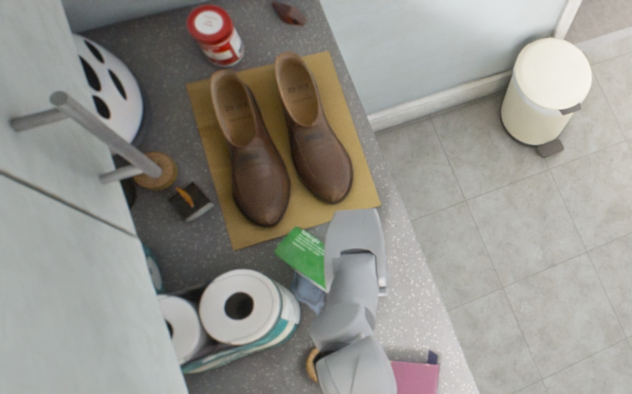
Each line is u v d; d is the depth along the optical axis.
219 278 0.884
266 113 1.159
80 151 0.524
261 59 1.188
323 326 0.713
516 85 1.920
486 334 2.028
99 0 1.085
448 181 2.141
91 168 0.534
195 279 1.062
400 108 2.054
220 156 1.122
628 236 2.219
